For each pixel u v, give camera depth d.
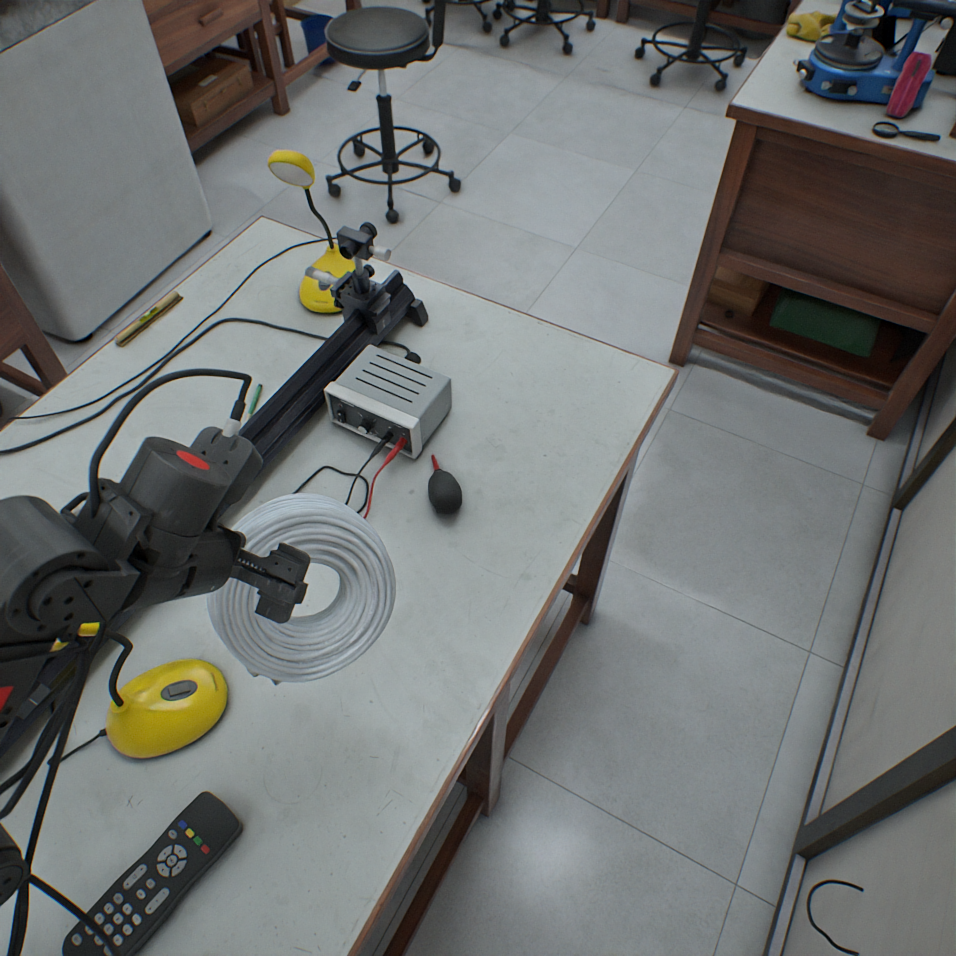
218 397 1.261
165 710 0.905
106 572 0.461
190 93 3.084
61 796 0.888
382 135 2.976
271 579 0.607
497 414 1.241
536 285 2.778
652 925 1.575
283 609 0.615
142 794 0.889
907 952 1.032
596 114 3.494
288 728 0.936
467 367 1.304
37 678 0.907
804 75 1.829
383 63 2.607
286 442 1.158
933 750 1.168
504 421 1.232
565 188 3.143
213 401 1.256
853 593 2.034
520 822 1.692
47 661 0.918
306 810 0.880
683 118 3.476
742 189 2.039
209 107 3.121
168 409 1.245
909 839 1.179
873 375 2.287
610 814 1.704
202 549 0.562
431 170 2.994
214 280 1.438
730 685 1.881
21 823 0.870
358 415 1.175
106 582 0.461
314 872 0.841
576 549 1.090
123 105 2.375
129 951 0.777
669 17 4.093
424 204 3.073
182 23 2.817
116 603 0.478
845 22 1.758
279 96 3.403
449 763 0.912
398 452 1.194
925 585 1.653
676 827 1.687
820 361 2.322
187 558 0.526
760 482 2.251
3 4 1.945
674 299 2.735
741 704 1.853
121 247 2.568
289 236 1.519
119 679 0.972
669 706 1.849
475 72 3.725
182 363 1.308
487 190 3.133
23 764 0.909
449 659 0.990
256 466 0.589
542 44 3.903
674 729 1.816
